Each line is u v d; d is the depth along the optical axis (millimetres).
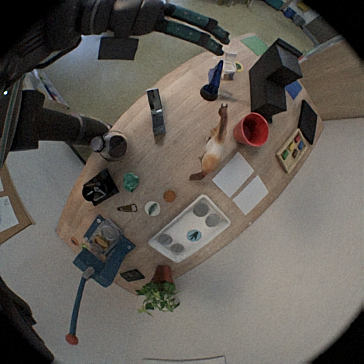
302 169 436
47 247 394
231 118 399
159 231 465
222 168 441
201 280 458
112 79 1053
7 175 296
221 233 505
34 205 452
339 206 191
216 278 416
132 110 384
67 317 204
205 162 318
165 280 432
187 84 366
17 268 154
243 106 387
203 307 331
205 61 340
